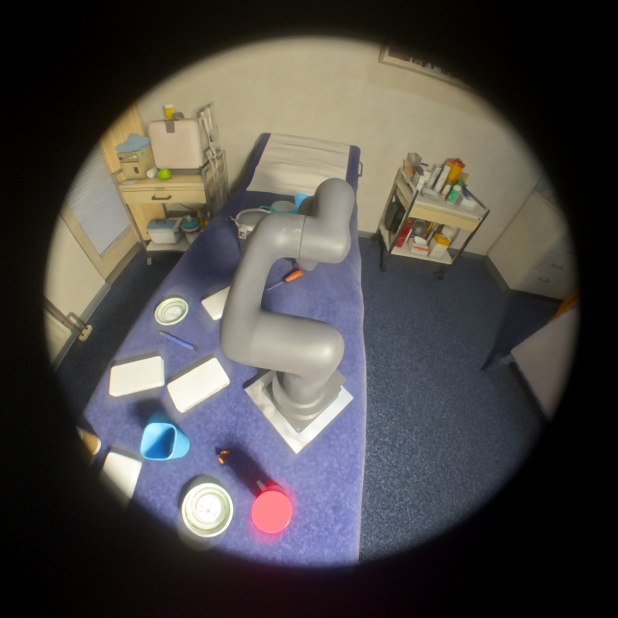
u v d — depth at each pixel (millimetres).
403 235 1649
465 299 1772
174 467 373
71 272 1046
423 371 1291
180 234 1567
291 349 265
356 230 1033
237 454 411
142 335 545
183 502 319
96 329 1168
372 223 2042
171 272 713
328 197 364
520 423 1104
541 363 908
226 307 283
